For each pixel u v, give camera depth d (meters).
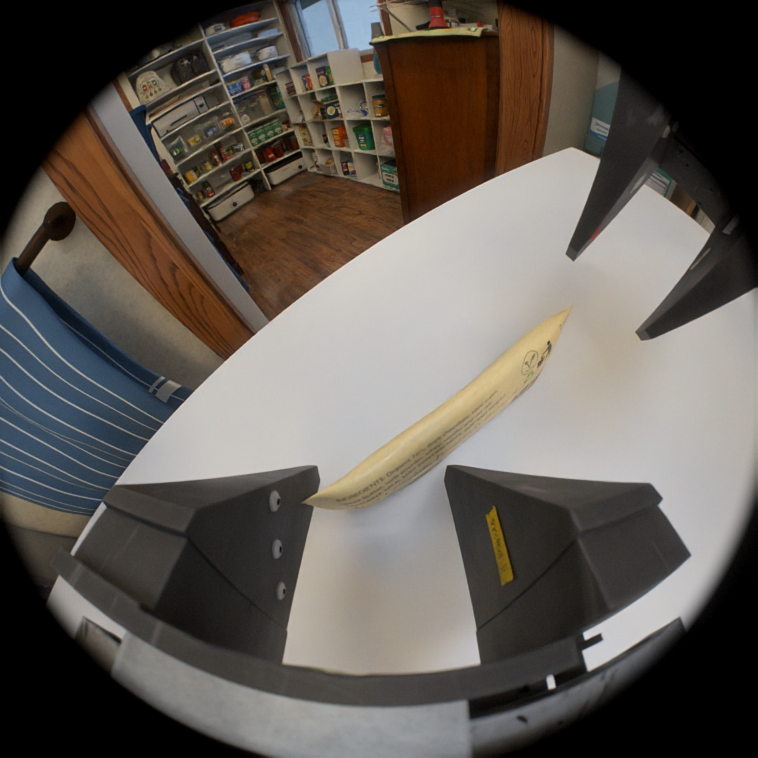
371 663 0.100
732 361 0.118
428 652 0.100
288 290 1.406
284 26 0.850
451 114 0.616
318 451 0.165
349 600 0.121
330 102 1.345
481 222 0.242
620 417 0.137
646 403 0.135
